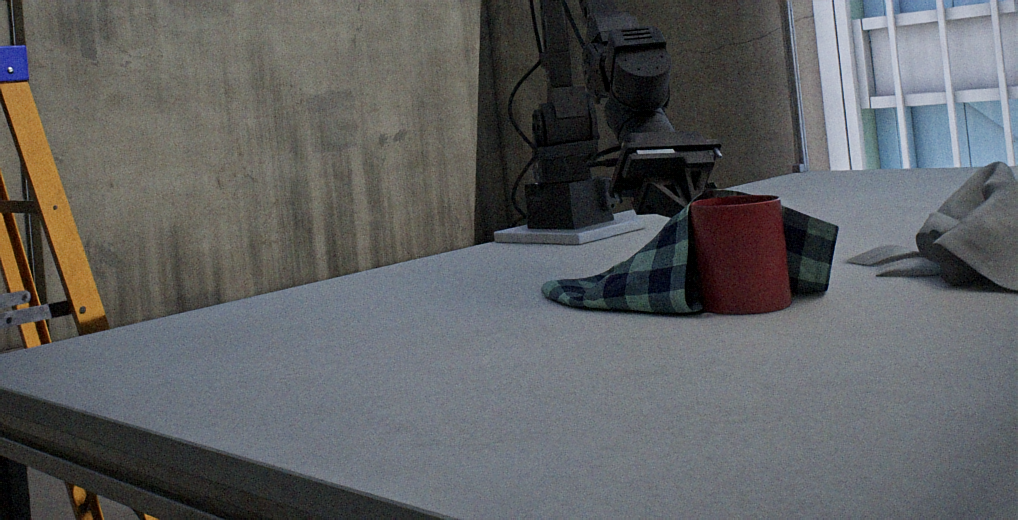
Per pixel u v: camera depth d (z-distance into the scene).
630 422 0.680
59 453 0.912
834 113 2.431
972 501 0.510
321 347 0.989
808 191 1.900
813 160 2.503
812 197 1.803
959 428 0.612
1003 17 2.231
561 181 1.571
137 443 0.779
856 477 0.554
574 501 0.557
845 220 1.494
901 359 0.767
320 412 0.771
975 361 0.744
